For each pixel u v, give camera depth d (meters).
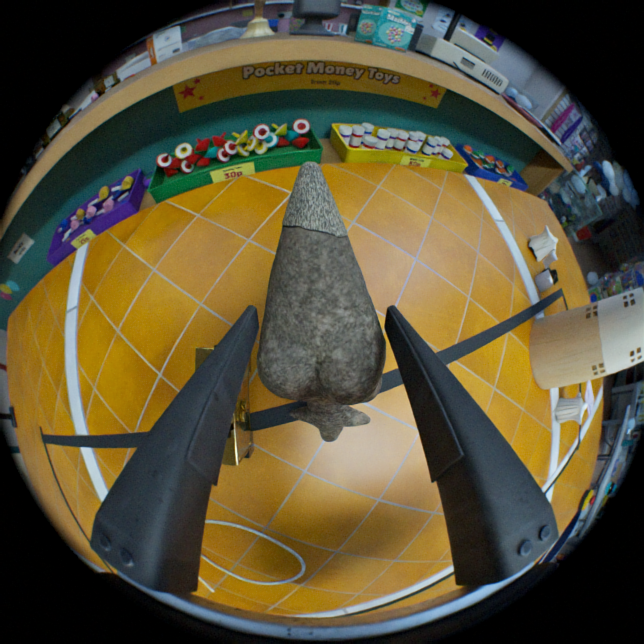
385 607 0.137
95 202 0.283
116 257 0.234
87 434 0.166
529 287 0.309
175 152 0.309
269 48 0.117
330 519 0.192
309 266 0.090
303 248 0.089
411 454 0.221
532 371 0.266
